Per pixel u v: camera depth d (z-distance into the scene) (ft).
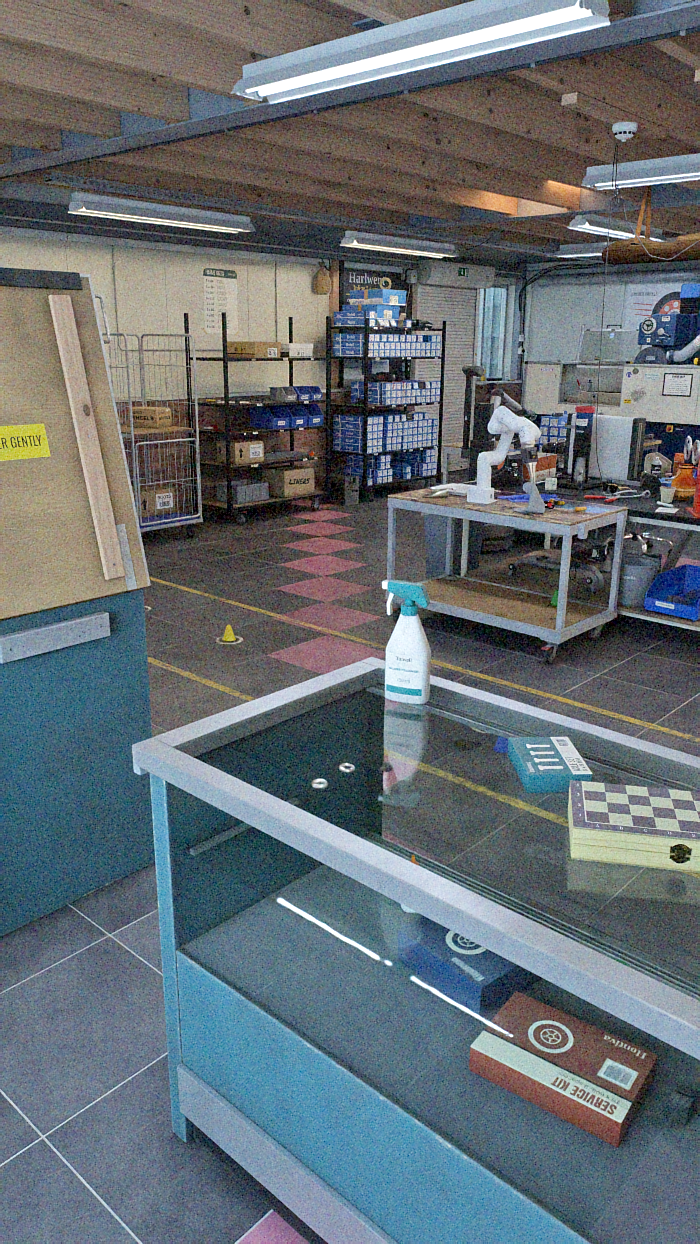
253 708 6.111
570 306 39.545
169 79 12.590
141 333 26.974
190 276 27.826
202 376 28.951
